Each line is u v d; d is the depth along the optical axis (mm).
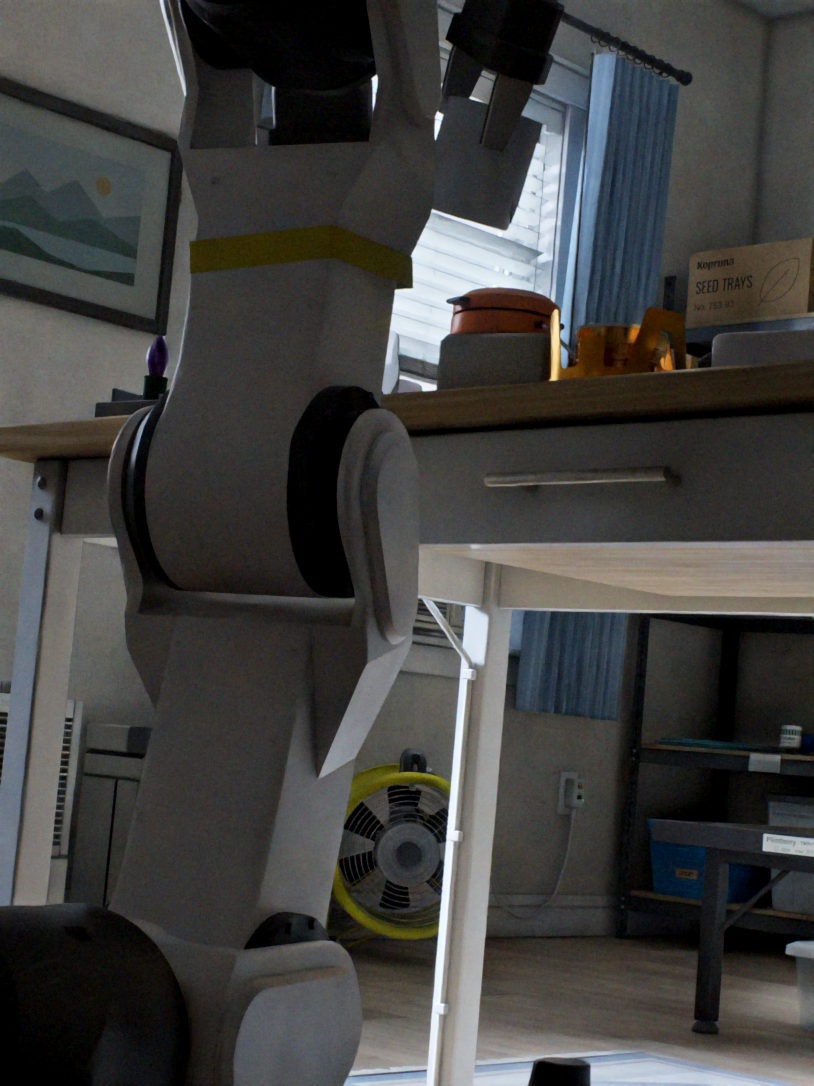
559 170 5355
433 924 4291
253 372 1324
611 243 5265
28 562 1936
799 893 5132
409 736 4927
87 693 4222
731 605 2156
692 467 1389
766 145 6028
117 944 1124
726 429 1373
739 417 1368
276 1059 1195
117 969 1102
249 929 1259
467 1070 2341
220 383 1330
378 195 1359
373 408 1365
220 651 1340
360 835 4618
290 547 1291
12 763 1912
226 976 1158
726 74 5915
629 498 1423
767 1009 4071
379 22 1326
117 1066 1071
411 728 4932
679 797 5729
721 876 3641
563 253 5339
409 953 4569
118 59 4289
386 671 1362
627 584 1778
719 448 1375
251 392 1317
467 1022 2341
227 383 1327
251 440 1298
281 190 1353
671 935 5689
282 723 1304
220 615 1360
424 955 4553
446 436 1552
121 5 4296
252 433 1300
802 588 1676
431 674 4968
